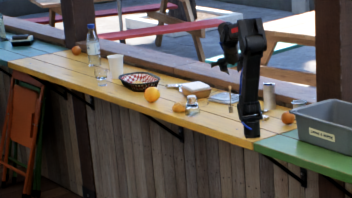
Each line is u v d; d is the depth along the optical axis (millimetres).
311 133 2873
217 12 10756
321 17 3079
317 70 3166
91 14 4647
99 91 3738
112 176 4704
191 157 4022
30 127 4999
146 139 4309
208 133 3144
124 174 4591
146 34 7797
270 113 3281
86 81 3930
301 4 11018
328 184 3279
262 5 11750
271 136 3005
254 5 11885
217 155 3845
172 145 4128
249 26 2844
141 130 4326
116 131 4541
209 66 3895
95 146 4778
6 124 5251
